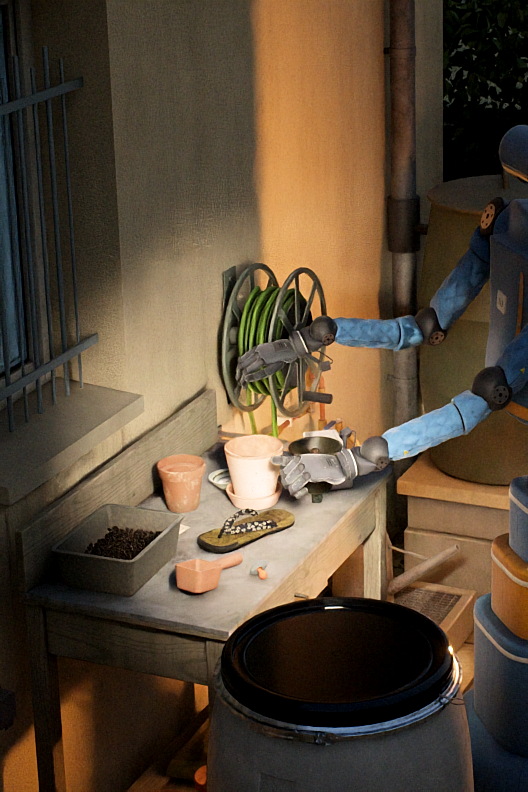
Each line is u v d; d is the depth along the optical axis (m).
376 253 5.728
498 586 4.493
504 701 4.443
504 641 4.403
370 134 5.581
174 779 4.281
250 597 3.750
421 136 6.004
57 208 4.081
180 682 4.723
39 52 4.146
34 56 4.150
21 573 3.796
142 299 4.327
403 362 5.849
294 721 3.075
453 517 5.629
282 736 3.070
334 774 3.067
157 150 4.324
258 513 4.157
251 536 3.992
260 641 3.310
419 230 5.705
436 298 4.567
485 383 3.972
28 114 4.147
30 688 4.023
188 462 4.228
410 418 5.907
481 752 4.472
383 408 5.923
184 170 4.462
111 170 4.153
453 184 5.582
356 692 3.121
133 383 4.327
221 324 4.740
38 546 3.831
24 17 4.093
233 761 3.163
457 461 5.586
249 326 4.650
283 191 5.022
